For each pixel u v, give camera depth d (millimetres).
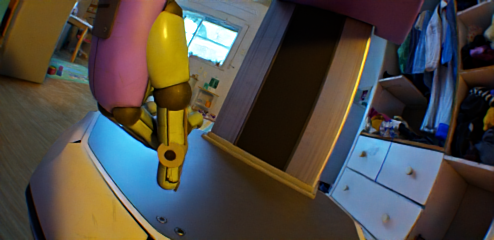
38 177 127
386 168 841
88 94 1225
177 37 97
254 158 423
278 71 435
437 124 698
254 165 412
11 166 254
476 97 356
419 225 498
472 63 416
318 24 410
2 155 248
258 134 431
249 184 293
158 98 105
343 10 364
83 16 4119
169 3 94
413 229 498
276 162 404
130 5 80
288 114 410
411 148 711
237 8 4076
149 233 106
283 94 422
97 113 264
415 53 880
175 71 101
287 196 308
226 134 464
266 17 471
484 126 299
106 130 225
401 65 1194
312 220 239
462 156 399
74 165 136
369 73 2190
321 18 408
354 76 361
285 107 416
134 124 107
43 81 804
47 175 130
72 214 107
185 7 4124
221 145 453
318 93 389
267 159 413
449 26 552
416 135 866
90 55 99
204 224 145
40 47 701
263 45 461
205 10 4104
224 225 156
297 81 413
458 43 481
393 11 266
